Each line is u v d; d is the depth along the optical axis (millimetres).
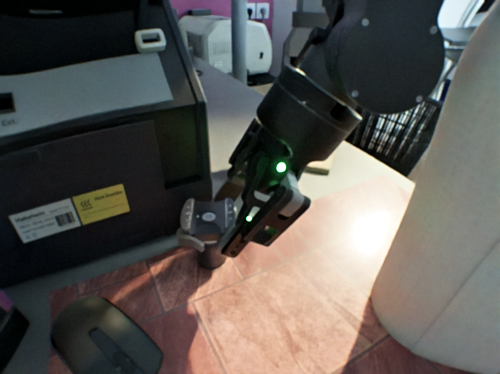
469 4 1822
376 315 263
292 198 207
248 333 254
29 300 271
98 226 290
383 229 361
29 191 237
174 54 279
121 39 264
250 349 242
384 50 143
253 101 733
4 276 264
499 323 182
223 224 277
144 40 272
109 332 217
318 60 207
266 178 238
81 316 222
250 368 229
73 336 209
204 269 310
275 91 223
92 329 215
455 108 161
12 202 233
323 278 302
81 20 255
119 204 288
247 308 273
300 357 236
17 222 244
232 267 312
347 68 150
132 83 254
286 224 223
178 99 269
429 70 145
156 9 284
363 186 435
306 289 291
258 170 242
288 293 287
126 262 317
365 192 423
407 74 148
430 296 200
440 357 220
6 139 210
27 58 230
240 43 1005
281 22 1625
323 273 307
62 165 242
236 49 1019
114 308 238
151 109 257
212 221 281
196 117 284
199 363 231
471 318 187
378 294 261
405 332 230
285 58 428
